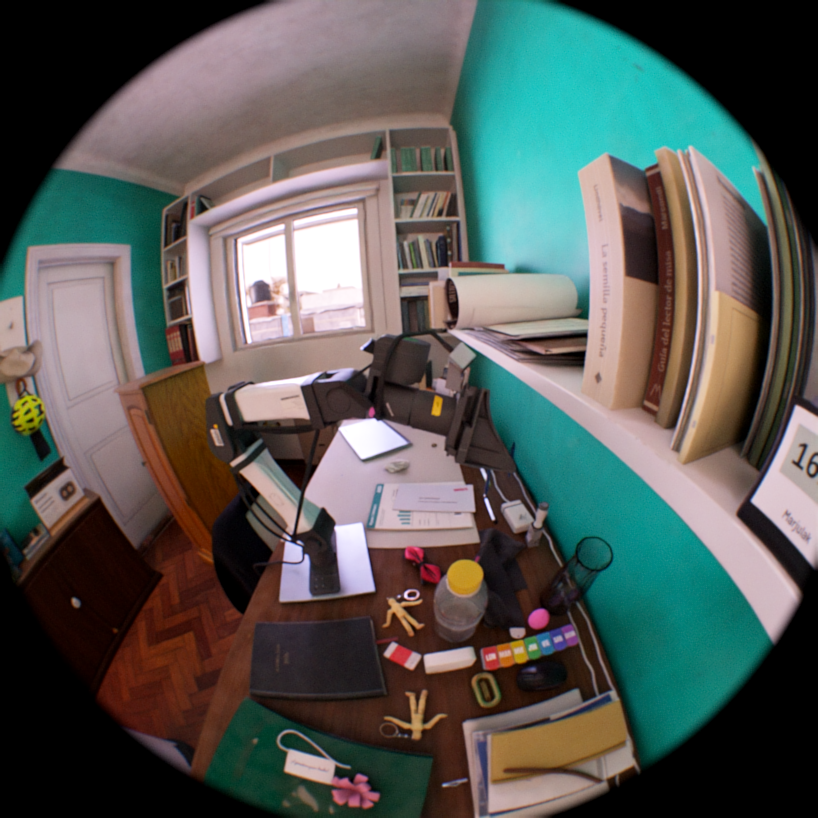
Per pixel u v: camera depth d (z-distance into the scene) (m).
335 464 0.942
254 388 0.350
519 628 0.341
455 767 0.101
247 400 0.344
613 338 0.138
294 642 0.307
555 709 0.161
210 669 0.492
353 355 1.835
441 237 1.297
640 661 0.159
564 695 0.181
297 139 1.125
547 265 0.538
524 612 0.373
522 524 0.573
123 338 1.041
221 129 0.702
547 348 0.246
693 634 0.097
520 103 0.331
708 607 0.098
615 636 0.247
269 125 0.874
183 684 0.346
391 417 0.343
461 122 0.843
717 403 0.067
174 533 1.251
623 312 0.124
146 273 1.100
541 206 0.479
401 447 1.027
